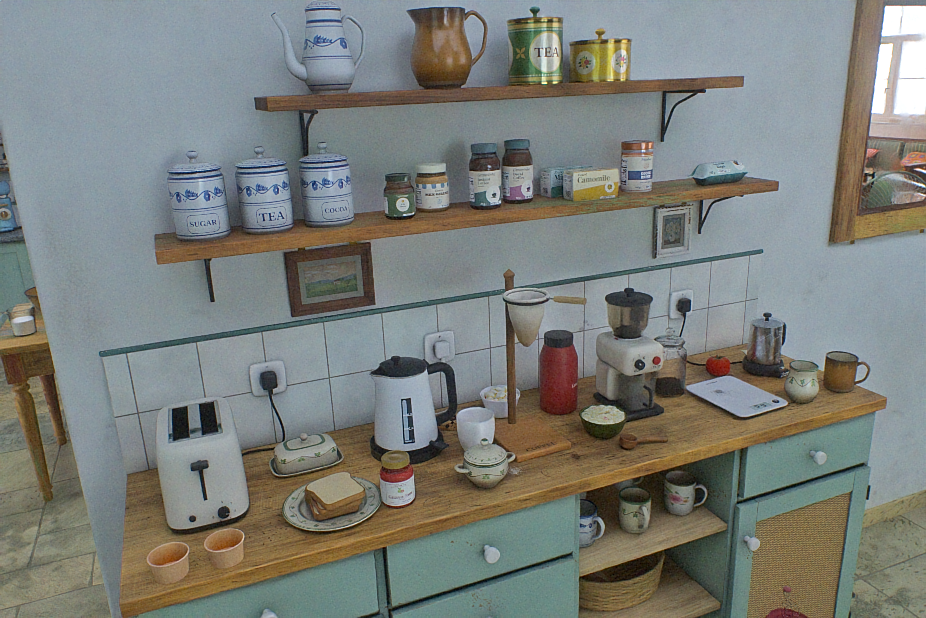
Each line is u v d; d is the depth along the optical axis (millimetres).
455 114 1797
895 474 2899
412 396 1684
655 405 1911
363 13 1650
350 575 1464
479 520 1538
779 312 2409
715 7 2000
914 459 2921
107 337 1627
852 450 1974
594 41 1715
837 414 1891
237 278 1701
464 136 1822
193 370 1710
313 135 1680
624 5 1893
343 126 1701
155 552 1360
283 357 1786
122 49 1488
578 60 1754
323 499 1485
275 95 1625
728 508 1881
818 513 1999
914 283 2631
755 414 1856
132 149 1544
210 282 1649
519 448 1726
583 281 2065
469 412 1775
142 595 1301
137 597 1296
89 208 1543
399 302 1876
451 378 1773
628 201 1821
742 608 1973
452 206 1800
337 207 1583
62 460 3693
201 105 1573
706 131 2100
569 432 1833
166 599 1313
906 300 2639
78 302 1584
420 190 1715
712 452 1751
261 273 1720
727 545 1910
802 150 2258
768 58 2114
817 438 1905
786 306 2414
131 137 1538
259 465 1734
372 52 1680
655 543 1824
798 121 2221
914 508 2990
